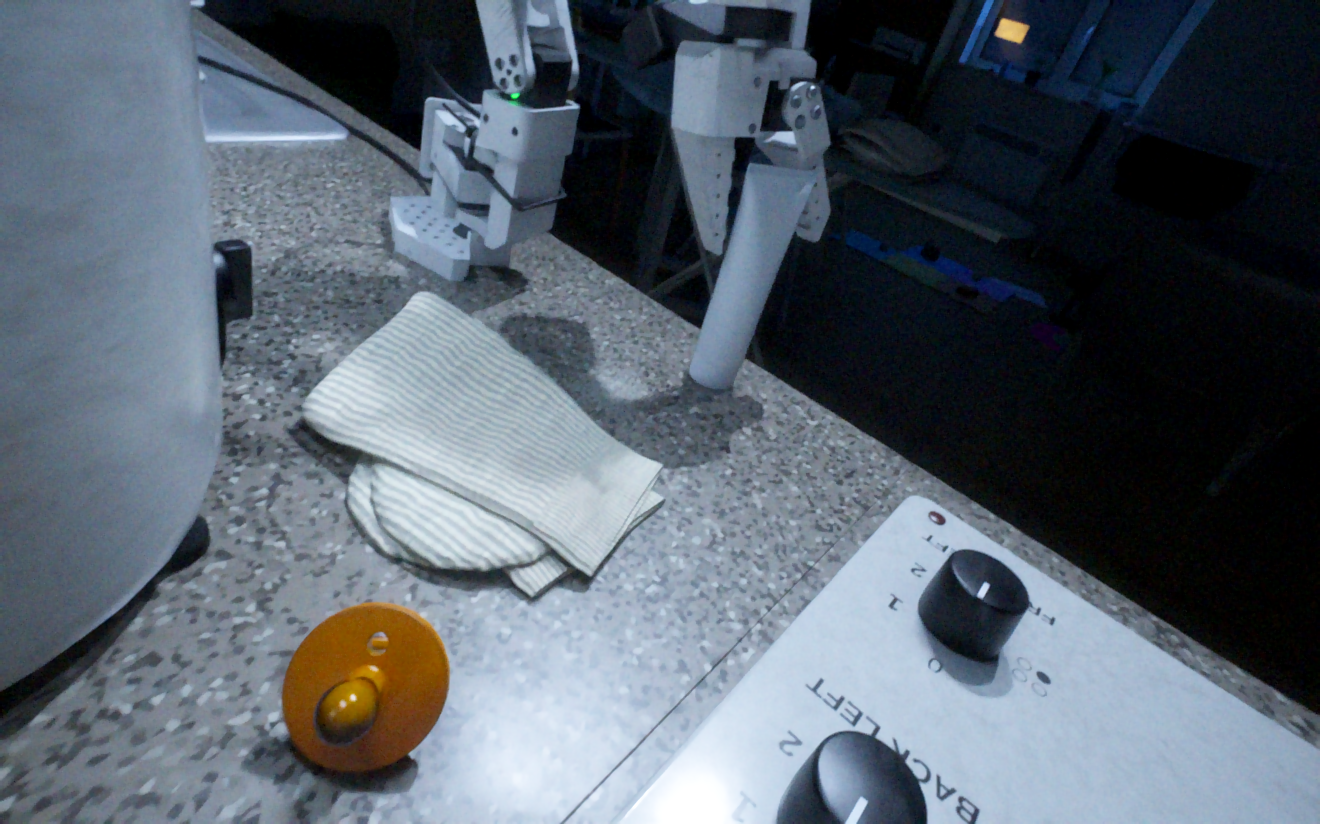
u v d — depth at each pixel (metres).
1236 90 4.322
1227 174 3.917
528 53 0.384
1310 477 2.927
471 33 3.065
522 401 0.329
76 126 0.144
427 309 0.344
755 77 0.338
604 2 3.111
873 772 0.205
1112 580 1.973
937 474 2.176
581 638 0.256
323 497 0.276
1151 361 2.623
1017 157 4.984
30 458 0.159
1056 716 0.279
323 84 2.423
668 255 3.043
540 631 0.253
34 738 0.194
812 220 0.402
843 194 2.859
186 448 0.208
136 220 0.163
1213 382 2.496
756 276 0.385
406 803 0.197
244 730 0.202
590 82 3.674
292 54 2.368
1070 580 0.364
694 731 0.232
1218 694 0.317
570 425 0.329
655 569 0.292
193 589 0.232
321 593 0.242
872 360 2.728
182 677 0.209
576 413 0.338
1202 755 0.286
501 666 0.238
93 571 0.187
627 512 0.303
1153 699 0.302
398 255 0.452
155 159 0.166
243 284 0.286
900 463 0.412
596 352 0.421
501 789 0.207
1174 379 2.593
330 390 0.304
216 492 0.265
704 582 0.294
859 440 0.420
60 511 0.171
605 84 3.827
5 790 0.186
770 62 0.342
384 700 0.200
